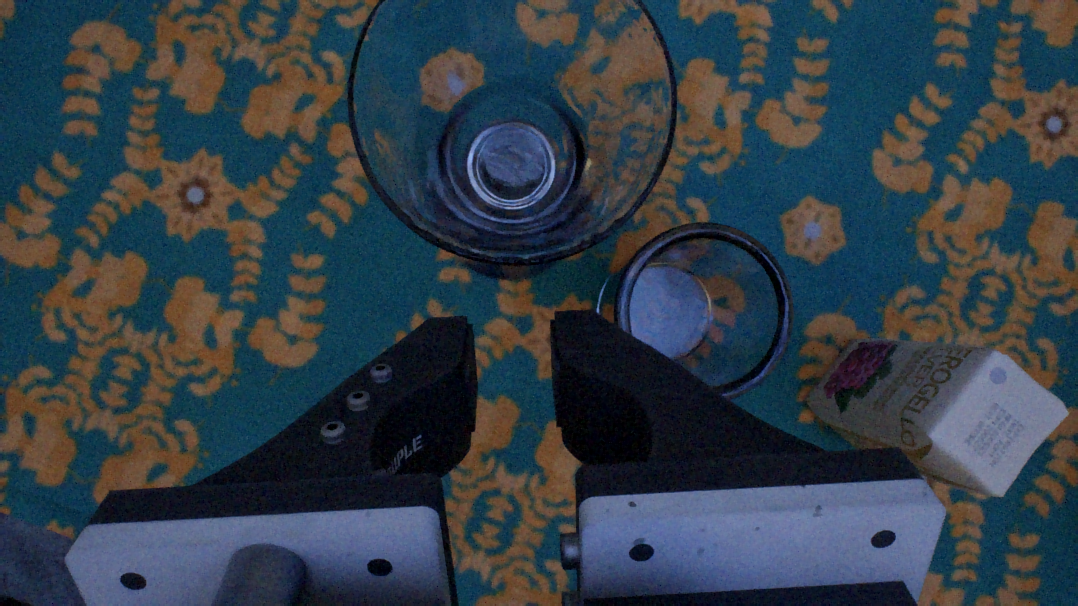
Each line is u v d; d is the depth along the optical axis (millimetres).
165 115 331
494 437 337
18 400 329
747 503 86
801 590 91
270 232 333
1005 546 347
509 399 337
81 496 330
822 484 89
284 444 116
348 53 335
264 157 333
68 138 329
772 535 87
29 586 1084
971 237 346
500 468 337
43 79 329
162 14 331
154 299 331
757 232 342
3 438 328
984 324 347
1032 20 348
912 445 252
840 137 344
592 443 140
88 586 87
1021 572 347
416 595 90
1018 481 347
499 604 337
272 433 333
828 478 90
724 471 91
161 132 331
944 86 346
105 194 330
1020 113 347
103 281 330
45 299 329
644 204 340
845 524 87
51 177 329
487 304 337
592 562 88
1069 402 348
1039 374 348
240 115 333
